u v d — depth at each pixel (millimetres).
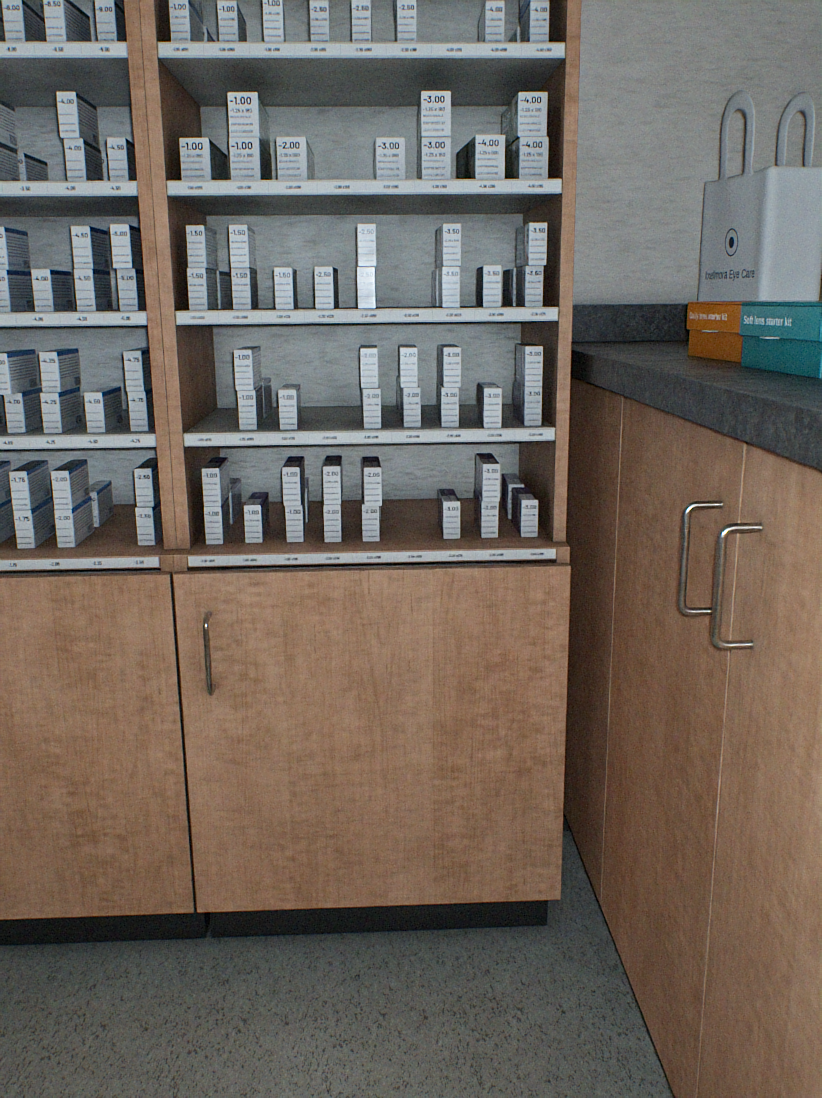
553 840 1441
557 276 1311
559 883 1459
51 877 1418
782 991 802
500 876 1451
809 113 1301
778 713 799
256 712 1370
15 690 1346
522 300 1358
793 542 764
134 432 1337
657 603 1129
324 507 1378
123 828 1404
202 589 1323
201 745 1379
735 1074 912
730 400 798
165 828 1407
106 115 1518
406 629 1351
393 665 1363
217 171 1323
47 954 1516
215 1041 1335
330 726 1381
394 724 1384
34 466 1390
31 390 1373
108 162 1257
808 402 688
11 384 1310
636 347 1441
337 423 1412
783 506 781
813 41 1546
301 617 1340
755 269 1295
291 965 1486
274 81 1348
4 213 1481
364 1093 1245
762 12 1532
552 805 1427
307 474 1669
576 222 1596
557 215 1303
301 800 1406
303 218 1568
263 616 1337
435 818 1423
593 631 1457
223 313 1287
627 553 1256
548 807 1427
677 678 1061
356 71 1294
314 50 1215
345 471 1671
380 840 1428
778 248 1271
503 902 1559
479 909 1560
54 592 1315
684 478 1024
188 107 1417
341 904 1450
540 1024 1360
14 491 1356
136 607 1325
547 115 1358
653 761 1158
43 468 1425
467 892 1455
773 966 819
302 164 1267
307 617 1340
